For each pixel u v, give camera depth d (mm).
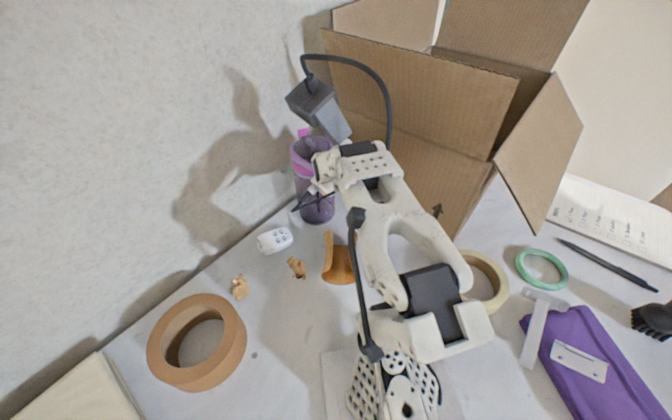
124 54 275
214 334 404
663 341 387
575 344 366
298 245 505
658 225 515
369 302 433
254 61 386
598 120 1312
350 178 226
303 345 393
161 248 413
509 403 345
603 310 420
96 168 302
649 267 467
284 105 465
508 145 374
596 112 1299
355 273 212
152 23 281
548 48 519
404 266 474
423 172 425
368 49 326
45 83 244
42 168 269
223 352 341
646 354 380
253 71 392
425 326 162
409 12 505
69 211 302
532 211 376
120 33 266
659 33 1053
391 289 174
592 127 1341
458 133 343
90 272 350
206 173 412
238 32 350
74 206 303
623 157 1336
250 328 409
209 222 460
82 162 290
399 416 270
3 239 271
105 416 312
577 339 369
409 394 282
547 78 534
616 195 567
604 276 457
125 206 345
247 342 396
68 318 356
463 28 586
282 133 492
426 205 461
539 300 396
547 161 428
